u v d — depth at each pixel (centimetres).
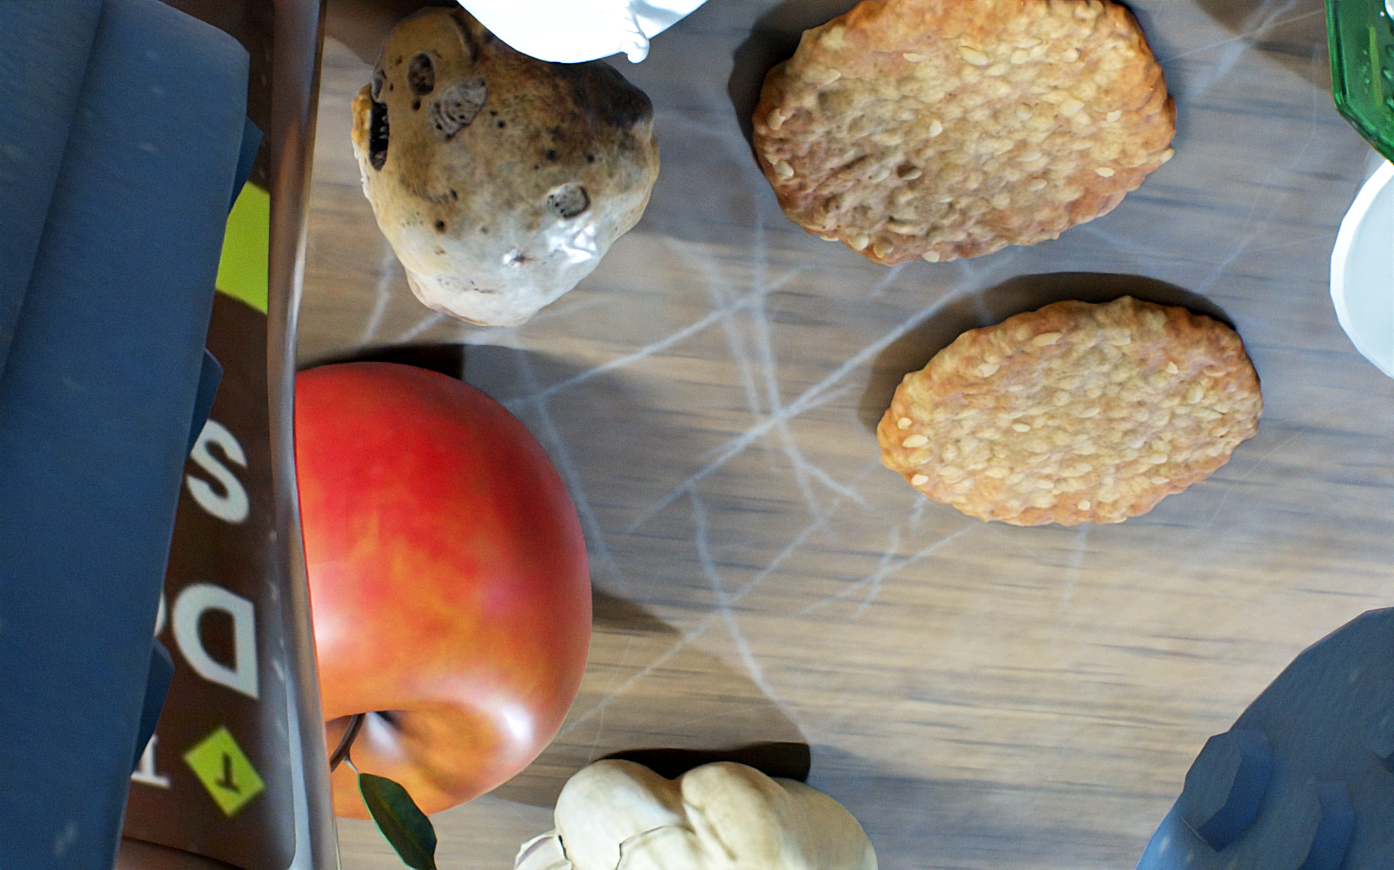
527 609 45.9
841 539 53.6
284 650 30.7
